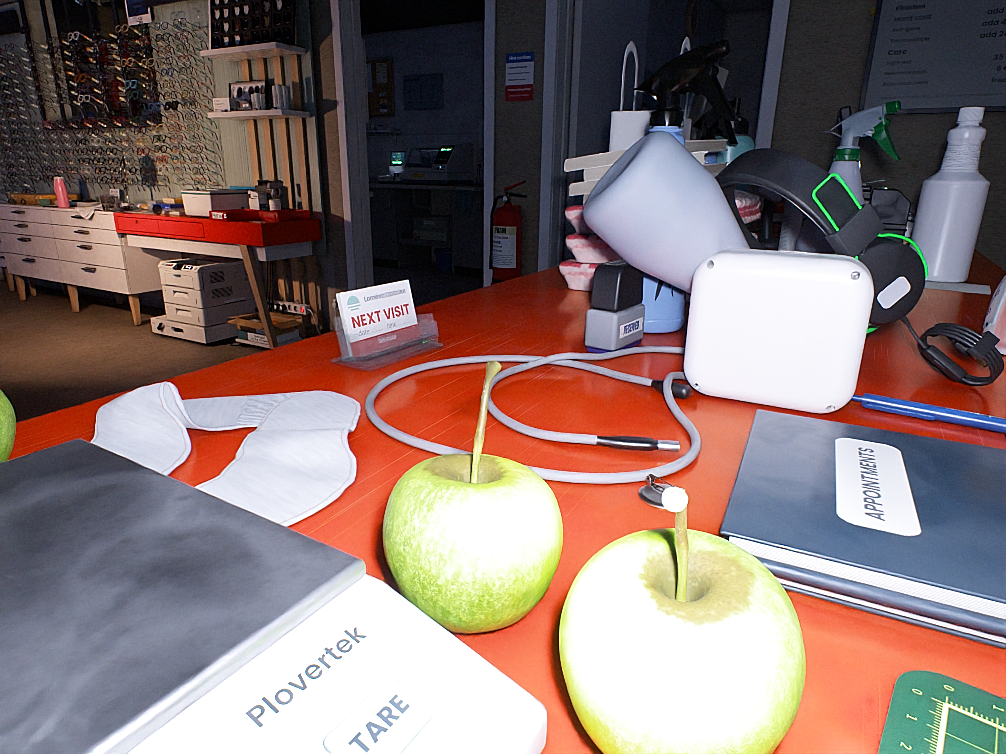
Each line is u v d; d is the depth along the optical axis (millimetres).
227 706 150
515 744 161
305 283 4031
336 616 180
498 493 208
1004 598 217
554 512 219
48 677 149
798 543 248
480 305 770
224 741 143
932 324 703
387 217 6763
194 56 3930
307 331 4120
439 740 157
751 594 160
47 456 261
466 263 6419
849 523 263
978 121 921
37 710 140
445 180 6332
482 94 6528
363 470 346
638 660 151
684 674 146
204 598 176
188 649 158
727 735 145
